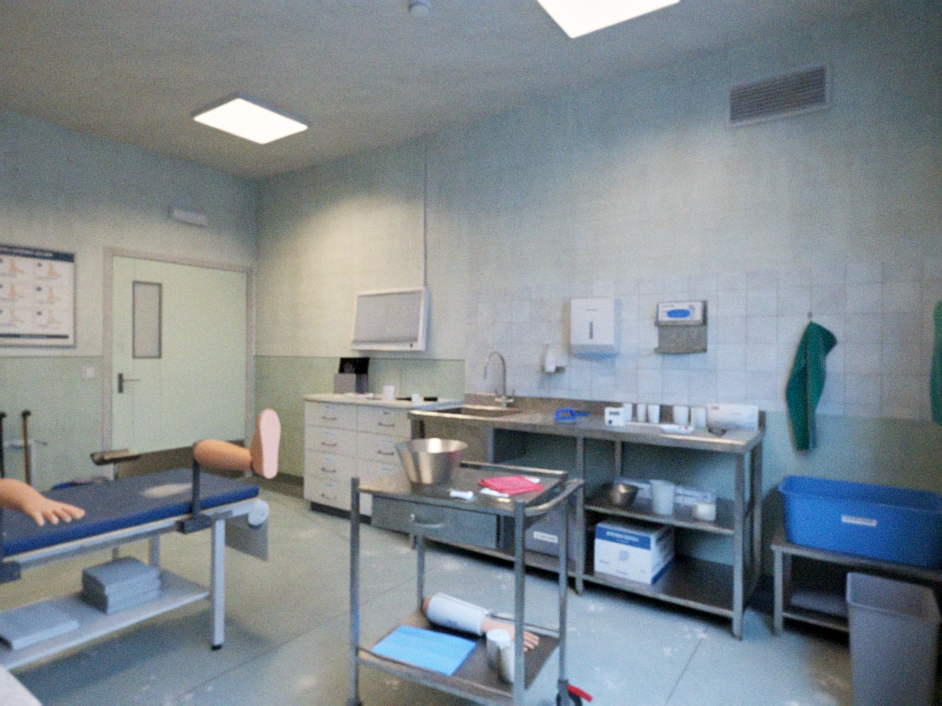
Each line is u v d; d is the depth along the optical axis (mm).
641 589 2748
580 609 2794
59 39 3063
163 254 4878
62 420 4274
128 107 3924
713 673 2247
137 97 3765
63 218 4269
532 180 3817
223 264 5339
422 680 1744
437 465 1883
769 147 2990
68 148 4292
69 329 4303
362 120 4114
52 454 4223
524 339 3841
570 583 3106
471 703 2044
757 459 2966
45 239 4176
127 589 2252
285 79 3497
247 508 2500
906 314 2650
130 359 4672
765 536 2997
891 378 2682
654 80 3342
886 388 2693
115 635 2506
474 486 1881
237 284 5470
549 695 2095
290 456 5311
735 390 3076
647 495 3075
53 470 4229
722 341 3115
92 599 2276
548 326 3736
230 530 2832
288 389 5330
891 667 1898
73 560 3382
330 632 2548
